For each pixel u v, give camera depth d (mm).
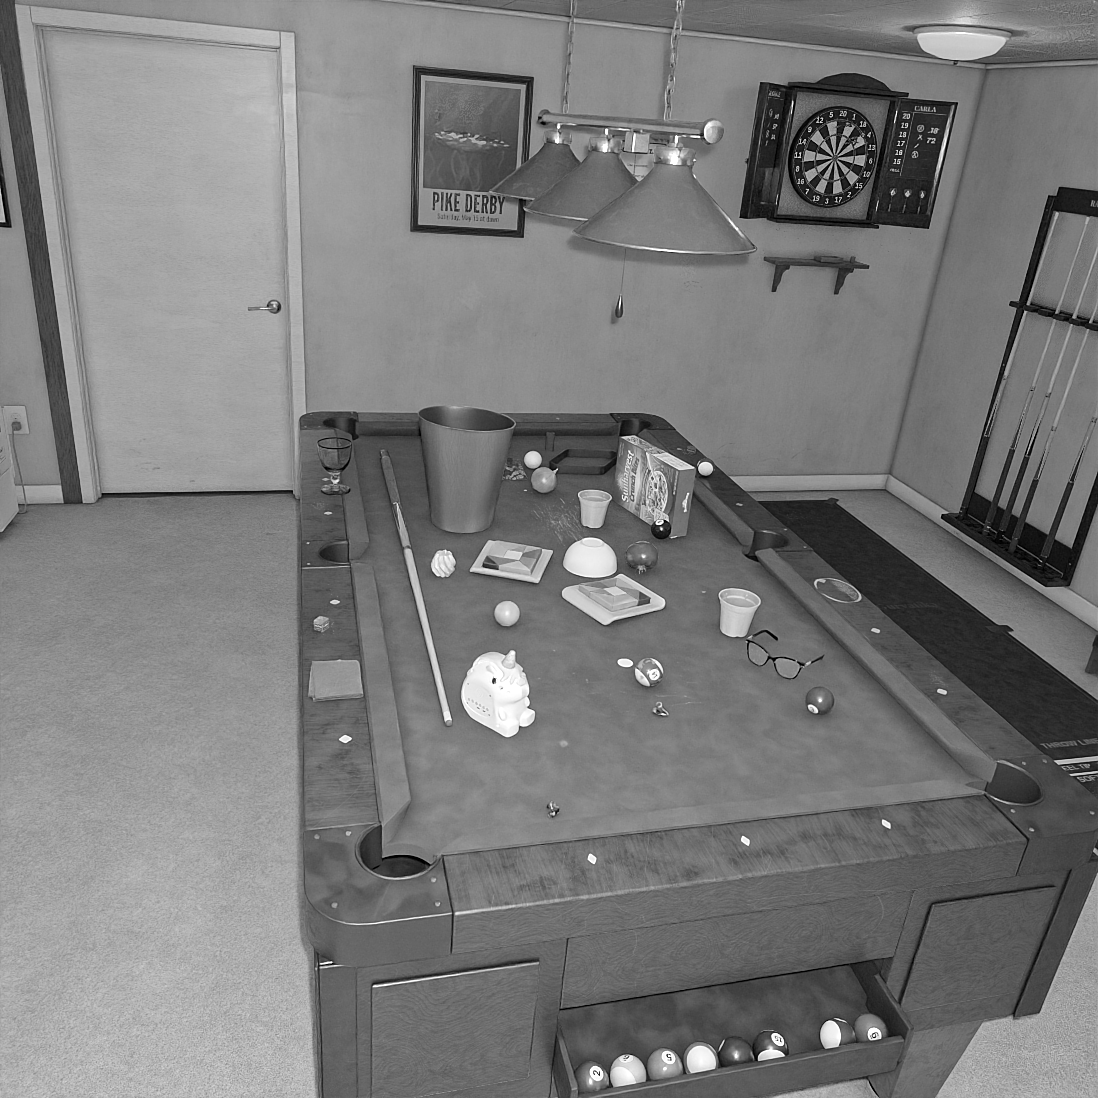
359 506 2537
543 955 1375
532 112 4147
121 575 3766
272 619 3544
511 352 4577
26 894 2267
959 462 4824
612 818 1478
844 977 1687
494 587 2257
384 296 4324
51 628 3365
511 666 1706
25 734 2815
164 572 3818
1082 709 3402
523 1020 1413
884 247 4815
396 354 4448
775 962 1509
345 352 4387
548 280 4474
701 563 2475
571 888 1335
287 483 4668
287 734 2913
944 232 4860
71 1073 1869
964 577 4390
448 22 3923
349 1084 1383
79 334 4128
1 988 2029
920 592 4193
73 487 4331
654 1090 1429
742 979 1507
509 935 1318
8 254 3893
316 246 4165
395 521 2568
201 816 2556
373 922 1250
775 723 1827
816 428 5166
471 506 2493
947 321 4882
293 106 3904
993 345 4562
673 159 1617
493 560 2334
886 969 1599
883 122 4529
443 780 1594
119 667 3175
